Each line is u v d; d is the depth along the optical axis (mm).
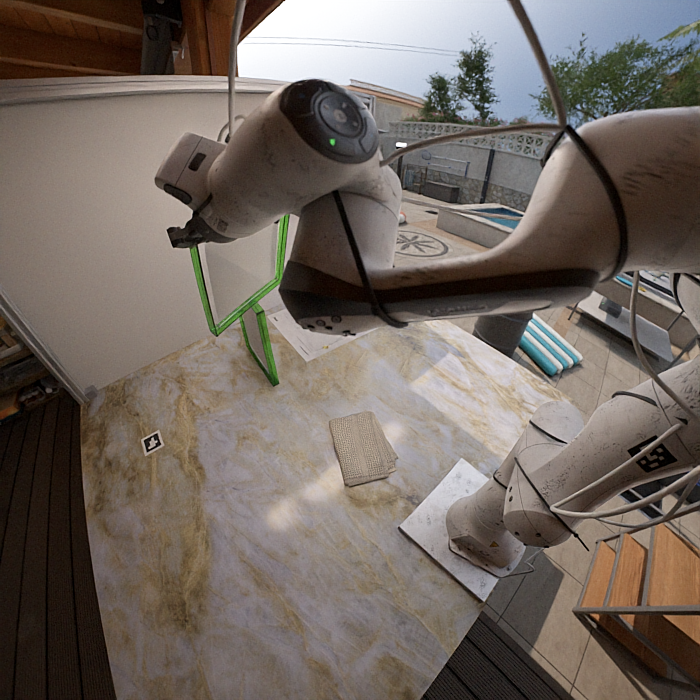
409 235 4971
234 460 677
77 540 971
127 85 438
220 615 382
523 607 905
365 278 189
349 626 392
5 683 484
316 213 210
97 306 689
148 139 563
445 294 167
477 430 785
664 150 84
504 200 7324
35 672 539
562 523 234
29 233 461
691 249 97
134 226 667
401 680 316
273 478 650
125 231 654
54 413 1568
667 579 609
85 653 635
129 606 358
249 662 326
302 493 625
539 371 2256
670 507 1164
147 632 331
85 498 508
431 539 526
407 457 718
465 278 161
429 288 172
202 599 400
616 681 612
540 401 870
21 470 1174
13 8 567
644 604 581
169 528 504
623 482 210
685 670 486
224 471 648
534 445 338
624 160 97
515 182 6792
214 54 578
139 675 277
